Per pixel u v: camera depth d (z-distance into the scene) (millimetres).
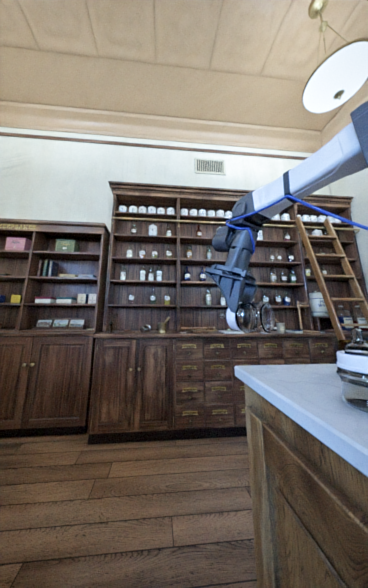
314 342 1837
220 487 1152
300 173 346
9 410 1605
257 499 404
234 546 857
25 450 1460
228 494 1107
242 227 486
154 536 895
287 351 1795
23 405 1624
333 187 2728
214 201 2328
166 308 2179
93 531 915
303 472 282
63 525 940
